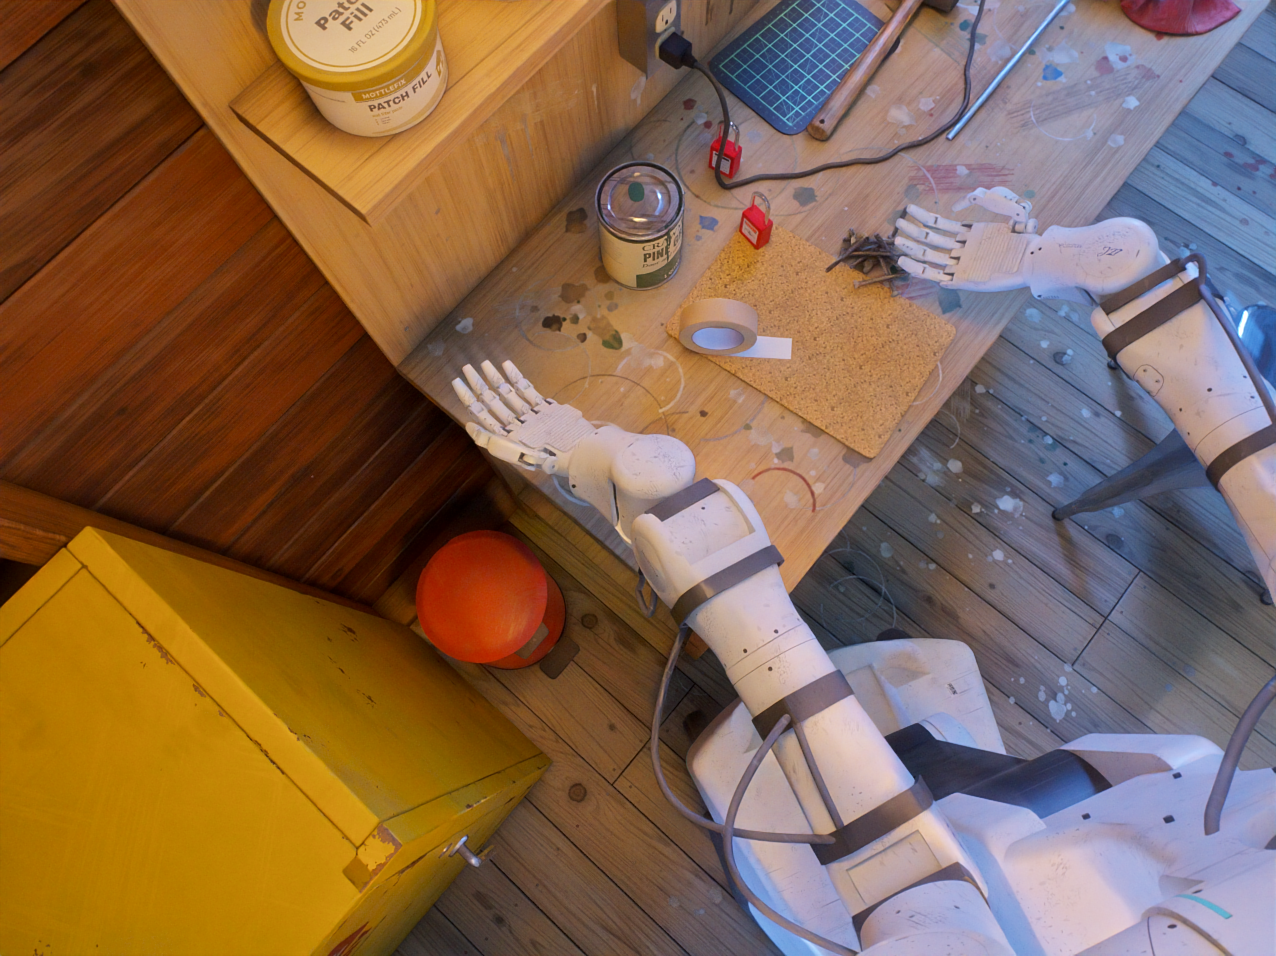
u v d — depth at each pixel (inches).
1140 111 43.74
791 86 44.79
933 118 44.08
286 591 47.48
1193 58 44.51
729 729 55.71
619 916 66.41
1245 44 86.48
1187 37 44.88
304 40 21.47
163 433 36.93
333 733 32.36
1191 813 18.56
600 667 71.72
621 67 39.53
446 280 39.60
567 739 70.19
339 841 28.06
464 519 74.12
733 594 25.82
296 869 27.87
